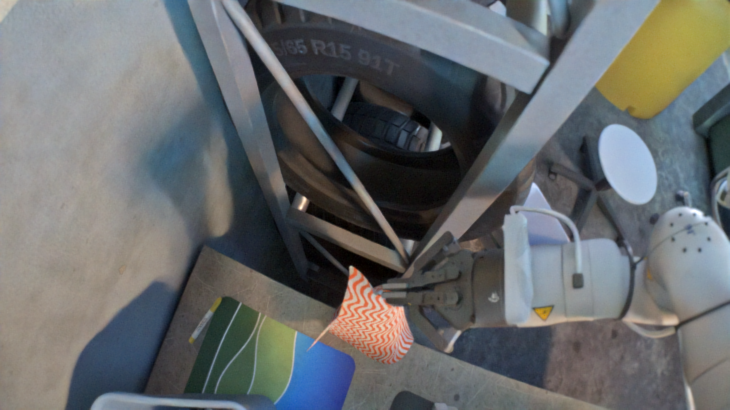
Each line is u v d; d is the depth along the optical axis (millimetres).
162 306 729
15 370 350
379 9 286
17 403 357
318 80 1402
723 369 164
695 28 1389
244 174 987
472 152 481
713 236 204
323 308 763
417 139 1133
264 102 635
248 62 475
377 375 713
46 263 384
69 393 467
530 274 304
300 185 850
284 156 788
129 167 514
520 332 1574
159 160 589
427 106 445
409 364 722
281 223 969
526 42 261
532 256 318
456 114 430
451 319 367
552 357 1526
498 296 324
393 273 1506
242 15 377
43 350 400
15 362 349
